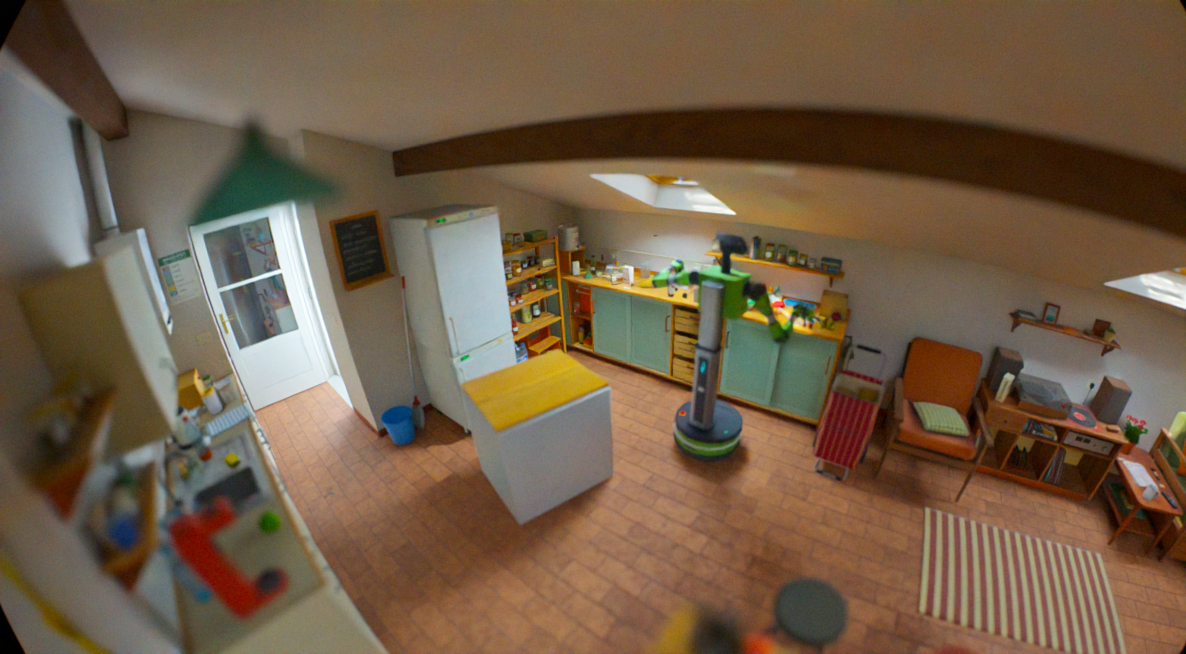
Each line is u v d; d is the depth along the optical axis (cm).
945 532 197.3
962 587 160.2
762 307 243.4
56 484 47.4
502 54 116.4
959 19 51.7
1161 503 114.1
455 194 334.3
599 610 188.0
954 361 247.5
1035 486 205.7
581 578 207.0
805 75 95.1
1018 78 57.8
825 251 306.7
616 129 159.0
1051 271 180.2
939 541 192.7
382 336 309.2
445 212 277.3
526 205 402.8
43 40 37.6
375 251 287.4
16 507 34.7
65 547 44.4
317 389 396.1
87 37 64.5
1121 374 170.1
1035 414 196.5
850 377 255.8
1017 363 210.3
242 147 54.4
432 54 118.4
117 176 153.2
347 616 120.5
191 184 197.7
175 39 85.6
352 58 120.3
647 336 390.7
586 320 468.2
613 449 309.6
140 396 94.3
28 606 31.9
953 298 251.4
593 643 170.6
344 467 286.7
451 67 128.6
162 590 81.2
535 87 141.4
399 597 189.4
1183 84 26.7
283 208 53.3
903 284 274.3
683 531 234.2
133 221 169.7
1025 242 154.9
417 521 242.7
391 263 302.1
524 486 235.0
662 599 192.2
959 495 214.5
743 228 345.0
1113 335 164.8
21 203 59.2
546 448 236.0
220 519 86.9
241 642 85.3
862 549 202.3
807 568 198.2
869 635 152.9
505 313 324.9
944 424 221.6
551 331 472.1
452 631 173.8
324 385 404.0
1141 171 53.2
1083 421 177.0
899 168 102.2
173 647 66.6
